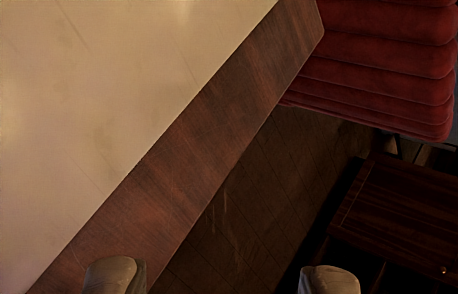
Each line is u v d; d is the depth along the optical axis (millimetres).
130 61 341
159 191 422
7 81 276
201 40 390
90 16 306
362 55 1013
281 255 2320
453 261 2094
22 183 301
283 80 527
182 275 1752
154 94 367
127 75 342
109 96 335
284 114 1998
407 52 942
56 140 311
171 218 444
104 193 354
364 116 1180
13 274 312
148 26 345
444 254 2126
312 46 555
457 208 2228
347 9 986
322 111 1318
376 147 2913
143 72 353
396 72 998
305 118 2143
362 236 2315
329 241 2445
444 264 2101
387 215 2338
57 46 294
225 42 413
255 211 2025
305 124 2157
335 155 2489
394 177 2446
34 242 319
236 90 467
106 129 340
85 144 330
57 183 321
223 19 404
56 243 333
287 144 2082
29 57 282
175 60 374
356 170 2628
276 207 2155
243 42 456
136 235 414
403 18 916
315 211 2483
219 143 469
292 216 2298
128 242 409
